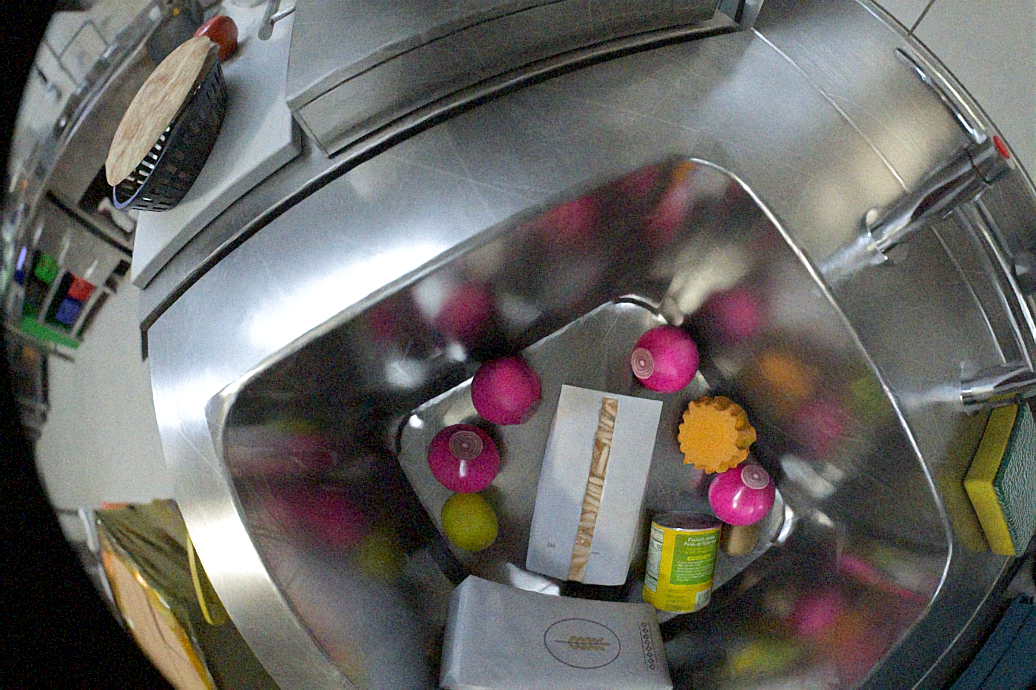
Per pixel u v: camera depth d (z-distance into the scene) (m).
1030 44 0.095
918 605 0.117
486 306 0.266
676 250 0.335
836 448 0.242
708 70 0.267
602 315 0.429
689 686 0.170
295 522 0.149
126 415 0.597
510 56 0.233
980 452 0.152
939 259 0.221
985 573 0.109
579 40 0.253
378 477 0.290
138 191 0.107
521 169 0.212
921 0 0.160
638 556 0.327
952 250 0.221
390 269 0.181
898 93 0.210
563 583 0.307
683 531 0.284
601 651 0.182
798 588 0.236
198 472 0.109
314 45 0.170
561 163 0.216
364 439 0.301
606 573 0.266
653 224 0.304
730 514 0.299
